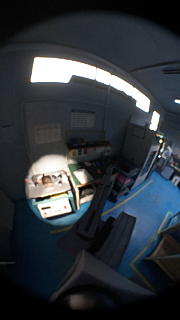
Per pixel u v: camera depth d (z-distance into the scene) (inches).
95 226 12.81
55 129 42.47
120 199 70.76
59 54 16.44
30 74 17.29
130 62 25.34
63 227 41.86
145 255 22.88
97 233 14.06
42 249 23.26
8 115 22.49
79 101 39.36
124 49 15.30
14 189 42.32
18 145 33.74
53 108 35.40
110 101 48.97
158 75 27.07
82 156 60.37
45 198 46.78
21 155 37.37
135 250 28.04
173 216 41.79
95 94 41.66
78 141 48.08
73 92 35.32
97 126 55.61
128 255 25.67
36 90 24.65
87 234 11.11
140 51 13.31
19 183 43.47
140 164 62.64
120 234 10.58
